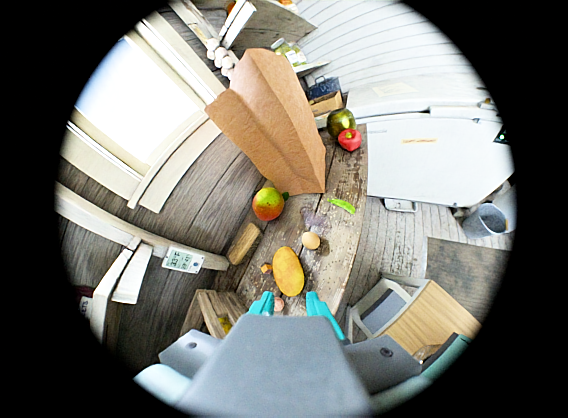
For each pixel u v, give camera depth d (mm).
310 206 329
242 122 192
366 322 394
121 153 158
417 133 317
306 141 224
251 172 516
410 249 590
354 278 738
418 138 329
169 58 145
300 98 223
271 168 293
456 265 307
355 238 216
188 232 328
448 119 177
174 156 254
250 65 94
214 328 135
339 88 567
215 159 375
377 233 812
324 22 287
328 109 524
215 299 217
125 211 166
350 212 249
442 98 144
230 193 448
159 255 198
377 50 321
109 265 115
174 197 282
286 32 288
